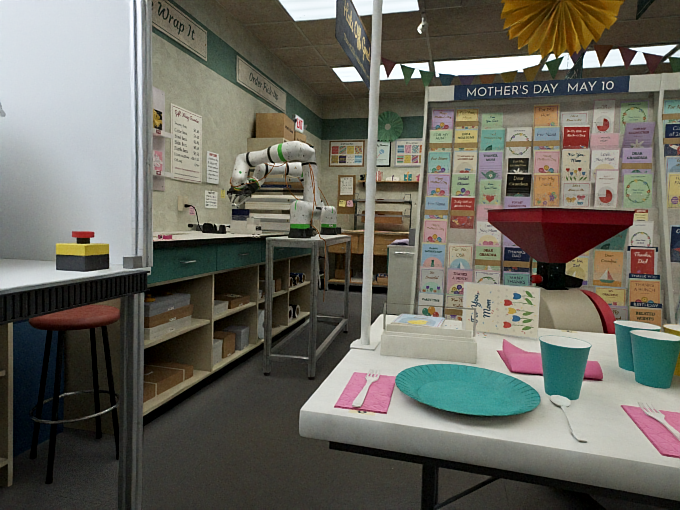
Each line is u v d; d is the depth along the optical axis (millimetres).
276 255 3537
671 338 869
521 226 1909
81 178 1062
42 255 1098
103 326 1880
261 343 3389
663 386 839
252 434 2161
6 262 1034
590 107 2558
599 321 1852
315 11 4064
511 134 2609
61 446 2019
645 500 611
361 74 3966
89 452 1972
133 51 981
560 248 1888
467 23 4262
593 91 2498
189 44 3586
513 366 898
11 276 817
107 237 1057
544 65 5258
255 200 4404
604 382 858
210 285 2667
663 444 615
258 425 2255
